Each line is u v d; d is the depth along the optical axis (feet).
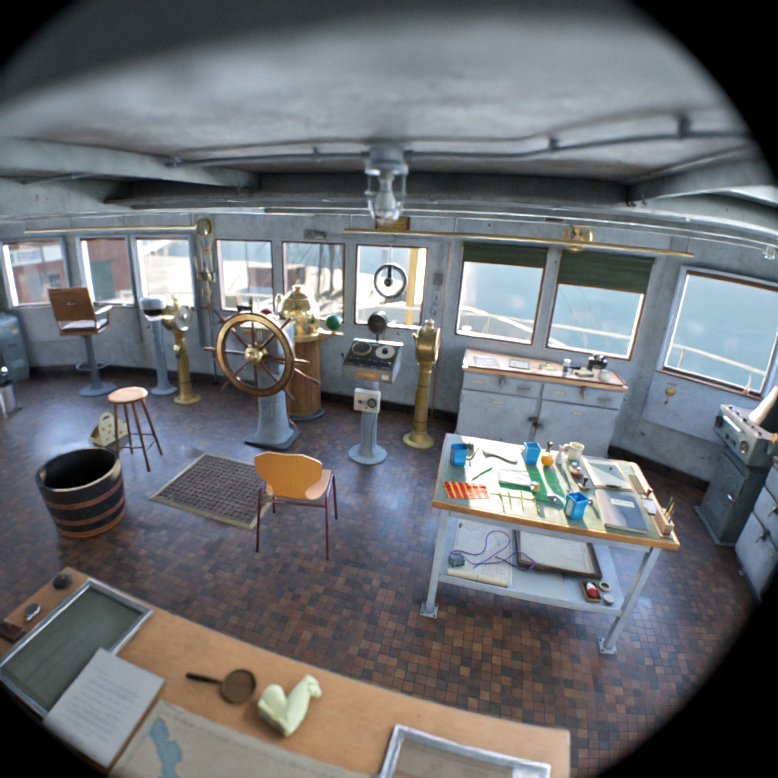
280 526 10.009
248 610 7.710
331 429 14.761
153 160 4.073
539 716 5.793
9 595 7.352
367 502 10.977
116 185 6.549
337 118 2.632
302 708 3.128
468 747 2.913
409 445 13.756
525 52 0.580
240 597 7.989
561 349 13.152
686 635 6.871
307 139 3.371
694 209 4.517
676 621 7.230
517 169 4.539
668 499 11.073
